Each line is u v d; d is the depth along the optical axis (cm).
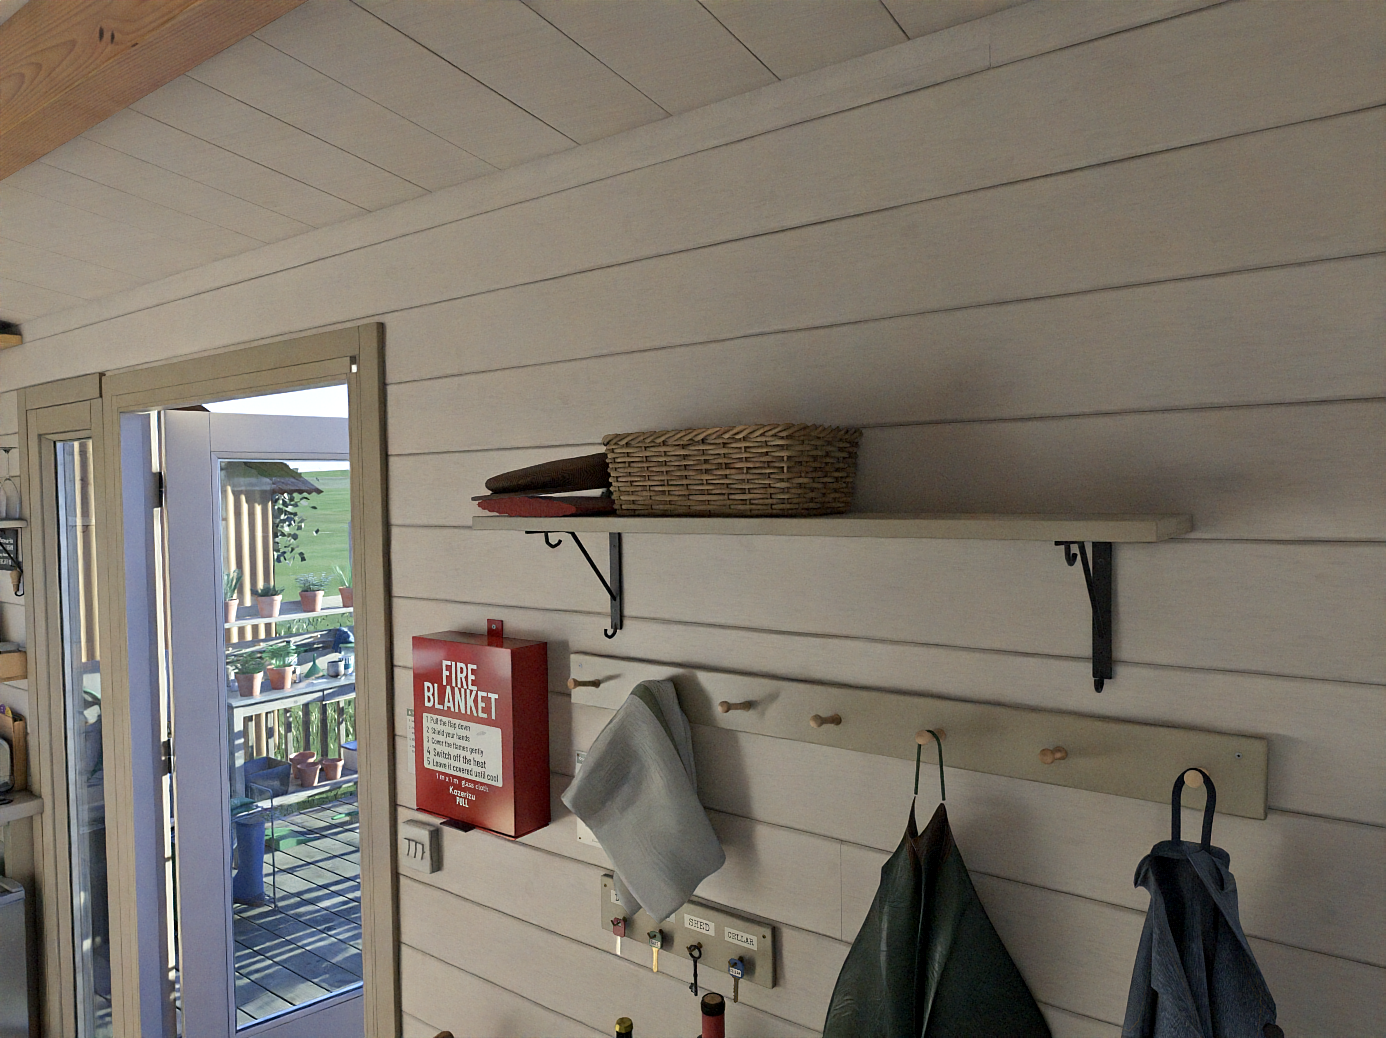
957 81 112.7
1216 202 96.9
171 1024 262.9
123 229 202.0
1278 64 93.2
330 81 134.9
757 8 111.7
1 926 282.8
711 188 134.7
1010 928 112.3
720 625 137.0
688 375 138.3
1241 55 95.1
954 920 107.6
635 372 144.3
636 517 116.8
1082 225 104.8
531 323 157.6
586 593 152.2
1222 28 96.0
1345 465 91.0
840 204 122.4
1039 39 106.8
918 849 107.4
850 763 124.5
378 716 184.7
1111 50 102.3
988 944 108.4
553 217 153.7
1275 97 93.4
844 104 121.8
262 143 156.1
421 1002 182.1
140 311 244.3
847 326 122.6
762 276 130.0
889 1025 109.3
